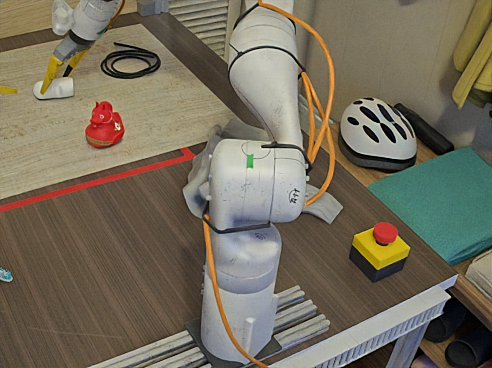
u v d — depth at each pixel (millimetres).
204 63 1610
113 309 990
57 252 1071
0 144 1284
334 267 1104
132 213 1164
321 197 1218
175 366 896
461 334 1776
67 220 1134
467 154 1779
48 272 1035
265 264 795
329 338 986
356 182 1291
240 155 726
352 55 2207
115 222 1142
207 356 907
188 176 1229
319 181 1283
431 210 1557
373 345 1019
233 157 723
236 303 828
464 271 1519
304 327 974
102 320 971
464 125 1860
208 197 744
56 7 1254
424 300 1064
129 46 1637
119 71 1532
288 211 733
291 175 723
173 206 1188
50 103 1414
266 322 888
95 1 1214
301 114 2544
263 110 818
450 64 1840
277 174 720
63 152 1282
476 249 1545
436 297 1071
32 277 1022
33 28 1675
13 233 1095
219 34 2207
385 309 1038
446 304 1779
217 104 1466
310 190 1232
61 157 1269
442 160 1742
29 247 1073
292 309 997
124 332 958
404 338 1235
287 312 991
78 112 1396
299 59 2427
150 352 910
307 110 2492
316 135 1908
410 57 1973
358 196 1258
